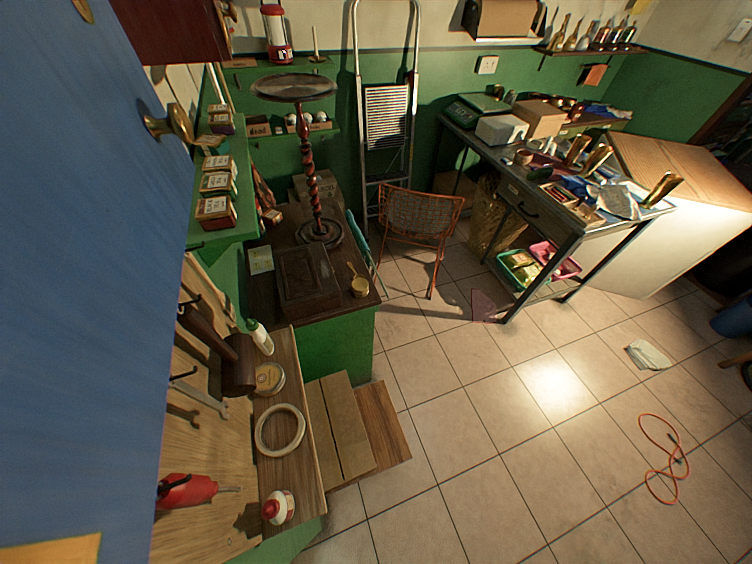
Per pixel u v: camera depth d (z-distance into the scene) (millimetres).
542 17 1454
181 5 399
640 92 1943
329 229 965
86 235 110
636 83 1951
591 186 1199
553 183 1246
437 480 1189
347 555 1027
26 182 90
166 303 157
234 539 354
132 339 121
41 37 112
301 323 773
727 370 1571
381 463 1049
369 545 1048
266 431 539
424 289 1869
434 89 1673
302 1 1181
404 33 1400
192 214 509
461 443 1284
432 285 1726
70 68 125
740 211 1301
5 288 75
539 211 1262
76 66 130
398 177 1864
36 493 70
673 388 1491
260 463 505
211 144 617
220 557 313
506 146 1513
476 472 1213
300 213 1087
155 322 142
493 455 1258
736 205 1293
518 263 1608
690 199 1335
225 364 423
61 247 97
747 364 1572
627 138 1755
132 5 383
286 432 540
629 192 1146
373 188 2082
